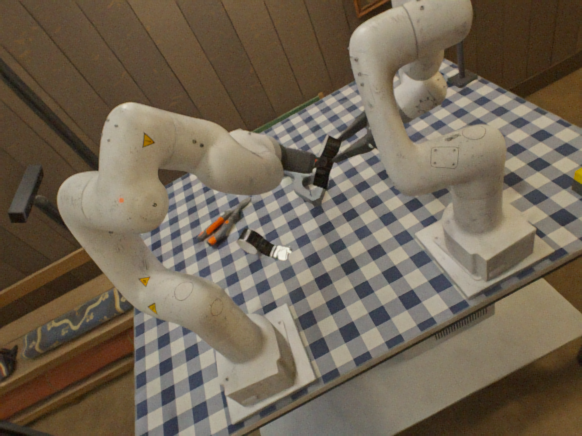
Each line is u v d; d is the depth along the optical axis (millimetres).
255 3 1494
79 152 1156
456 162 556
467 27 520
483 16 1833
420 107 765
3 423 508
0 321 2100
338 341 742
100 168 455
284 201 1065
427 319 706
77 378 1933
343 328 756
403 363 1322
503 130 935
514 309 1302
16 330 2029
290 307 833
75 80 1471
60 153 1628
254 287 906
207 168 539
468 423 1334
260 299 877
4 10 1276
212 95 1671
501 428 1291
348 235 902
